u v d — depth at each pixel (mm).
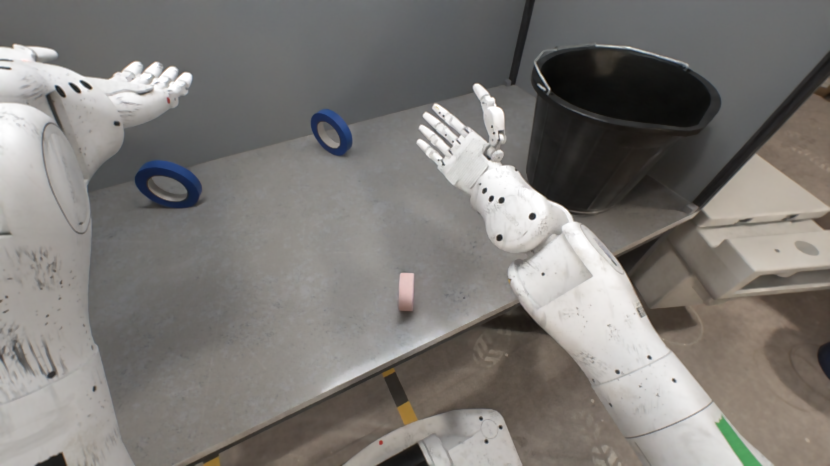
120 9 637
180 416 505
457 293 638
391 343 576
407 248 711
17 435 170
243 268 681
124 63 694
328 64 876
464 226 750
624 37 797
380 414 1150
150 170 706
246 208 794
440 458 679
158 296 640
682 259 1215
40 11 595
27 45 616
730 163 677
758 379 1212
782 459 1055
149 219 774
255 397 521
